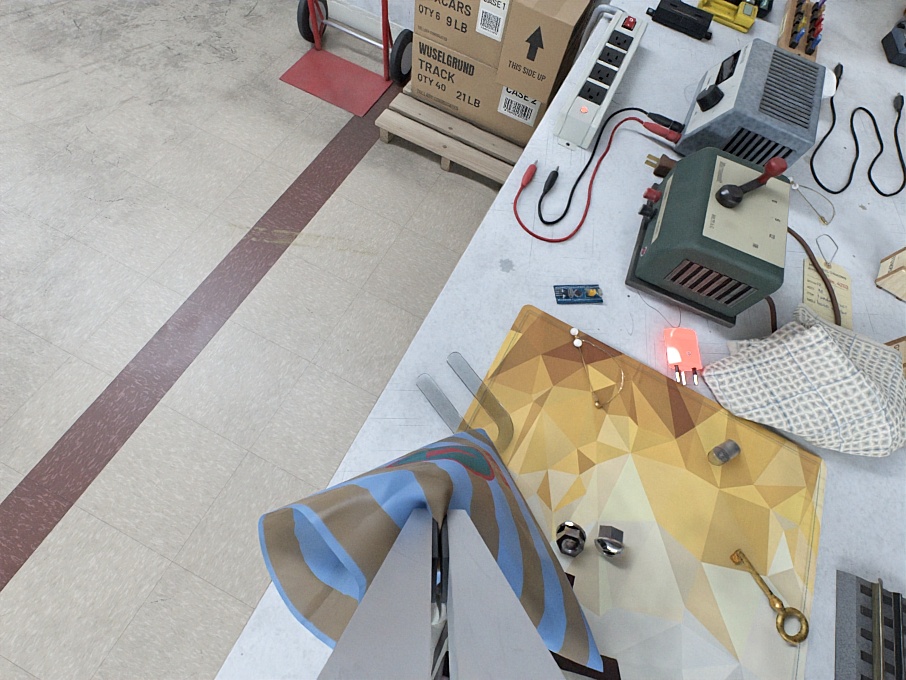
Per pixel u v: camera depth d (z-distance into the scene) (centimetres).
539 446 38.8
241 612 104.9
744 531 38.0
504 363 41.8
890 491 41.7
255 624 31.1
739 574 36.5
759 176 43.4
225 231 148.3
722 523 38.1
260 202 155.1
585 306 46.1
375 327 140.6
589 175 54.3
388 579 11.5
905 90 72.1
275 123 171.7
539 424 39.7
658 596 35.0
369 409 129.3
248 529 112.4
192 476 115.8
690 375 44.2
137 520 110.1
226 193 154.9
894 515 40.8
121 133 160.0
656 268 44.3
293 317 138.4
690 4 74.7
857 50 75.5
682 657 33.4
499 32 142.1
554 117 58.0
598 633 33.4
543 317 44.5
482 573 12.0
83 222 142.9
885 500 41.3
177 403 123.0
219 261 143.3
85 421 118.1
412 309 145.1
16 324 126.5
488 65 153.0
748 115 50.0
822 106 67.1
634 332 45.5
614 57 59.3
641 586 35.1
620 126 59.0
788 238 54.2
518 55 138.5
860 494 41.2
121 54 176.5
